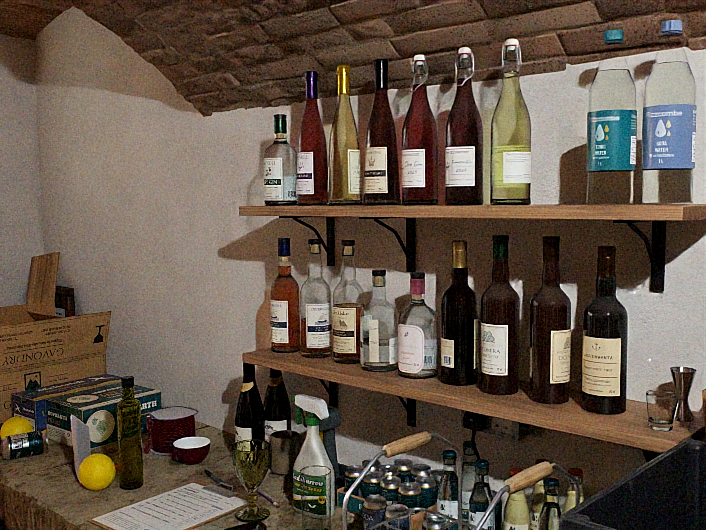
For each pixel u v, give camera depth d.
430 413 1.850
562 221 1.581
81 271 2.991
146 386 2.729
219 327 2.409
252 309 2.291
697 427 1.315
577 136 1.544
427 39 1.657
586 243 1.547
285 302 1.970
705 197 1.384
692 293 1.413
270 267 2.222
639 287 1.479
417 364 1.680
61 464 2.136
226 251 2.356
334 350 1.861
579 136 1.542
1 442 2.185
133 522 1.728
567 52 1.525
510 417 1.447
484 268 1.716
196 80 2.213
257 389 2.091
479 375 1.714
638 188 1.466
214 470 2.076
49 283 3.054
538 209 1.376
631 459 1.513
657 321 1.460
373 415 1.982
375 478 1.752
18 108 3.102
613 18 1.404
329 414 1.883
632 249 1.483
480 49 1.620
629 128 1.329
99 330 2.641
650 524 1.083
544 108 1.591
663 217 1.225
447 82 1.748
